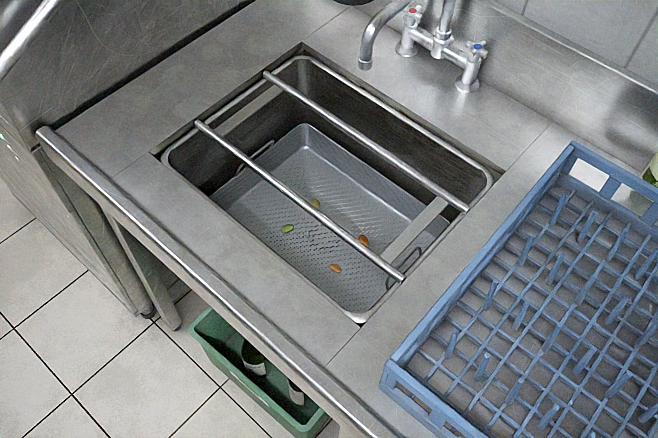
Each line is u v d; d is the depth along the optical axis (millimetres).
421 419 789
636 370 849
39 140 1045
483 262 911
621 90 972
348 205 1312
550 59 1028
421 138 1128
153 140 1072
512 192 1019
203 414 1669
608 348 867
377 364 849
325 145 1339
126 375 1726
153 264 1474
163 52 1189
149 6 1095
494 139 1084
